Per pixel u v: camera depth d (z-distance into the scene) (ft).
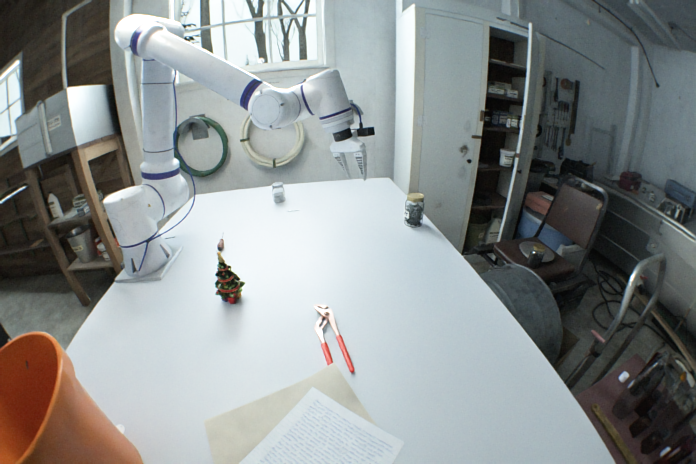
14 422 0.459
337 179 7.391
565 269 4.295
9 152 4.390
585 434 1.066
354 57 5.864
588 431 1.076
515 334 1.906
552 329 3.109
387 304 2.323
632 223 5.505
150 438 1.166
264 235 3.502
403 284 2.559
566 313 5.421
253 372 1.711
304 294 2.463
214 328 2.060
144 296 2.370
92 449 0.621
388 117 6.748
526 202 6.293
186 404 1.432
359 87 6.258
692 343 3.285
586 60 6.314
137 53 1.706
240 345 1.919
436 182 6.107
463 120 5.449
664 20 3.022
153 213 2.668
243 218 4.012
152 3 4.147
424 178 6.012
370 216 3.943
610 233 6.379
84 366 1.506
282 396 1.555
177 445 1.172
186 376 1.625
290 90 2.147
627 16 4.643
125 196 2.291
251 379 1.659
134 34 1.568
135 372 1.580
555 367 3.675
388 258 2.964
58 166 4.798
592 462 0.885
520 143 4.858
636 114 7.128
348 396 1.550
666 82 5.536
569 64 6.388
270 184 7.141
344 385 1.603
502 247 5.077
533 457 1.057
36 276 6.741
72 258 6.911
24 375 0.669
